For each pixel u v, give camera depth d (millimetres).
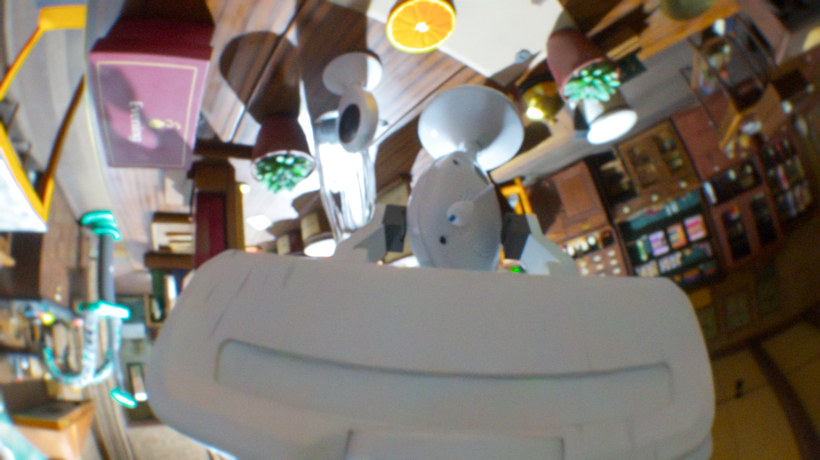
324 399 70
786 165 1227
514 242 130
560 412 64
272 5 205
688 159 2190
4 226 214
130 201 408
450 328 83
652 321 78
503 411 66
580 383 69
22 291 692
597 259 3166
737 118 903
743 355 1601
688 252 2340
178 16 170
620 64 319
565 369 71
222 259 102
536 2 223
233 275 97
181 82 191
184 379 63
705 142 1991
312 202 650
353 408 68
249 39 233
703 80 1280
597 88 286
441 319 85
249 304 89
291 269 100
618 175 3131
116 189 359
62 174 1081
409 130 474
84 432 991
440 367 74
